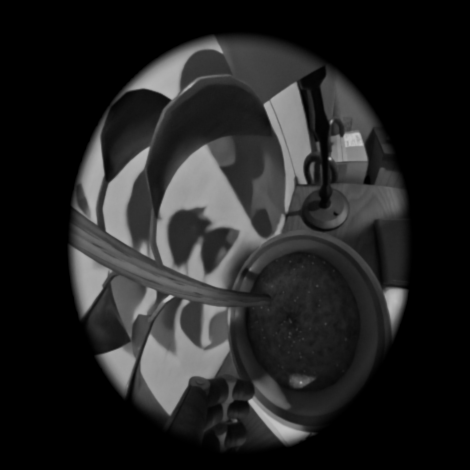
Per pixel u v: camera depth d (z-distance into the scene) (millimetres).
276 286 108
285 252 116
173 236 97
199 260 125
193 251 117
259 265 127
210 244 132
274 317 95
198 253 122
